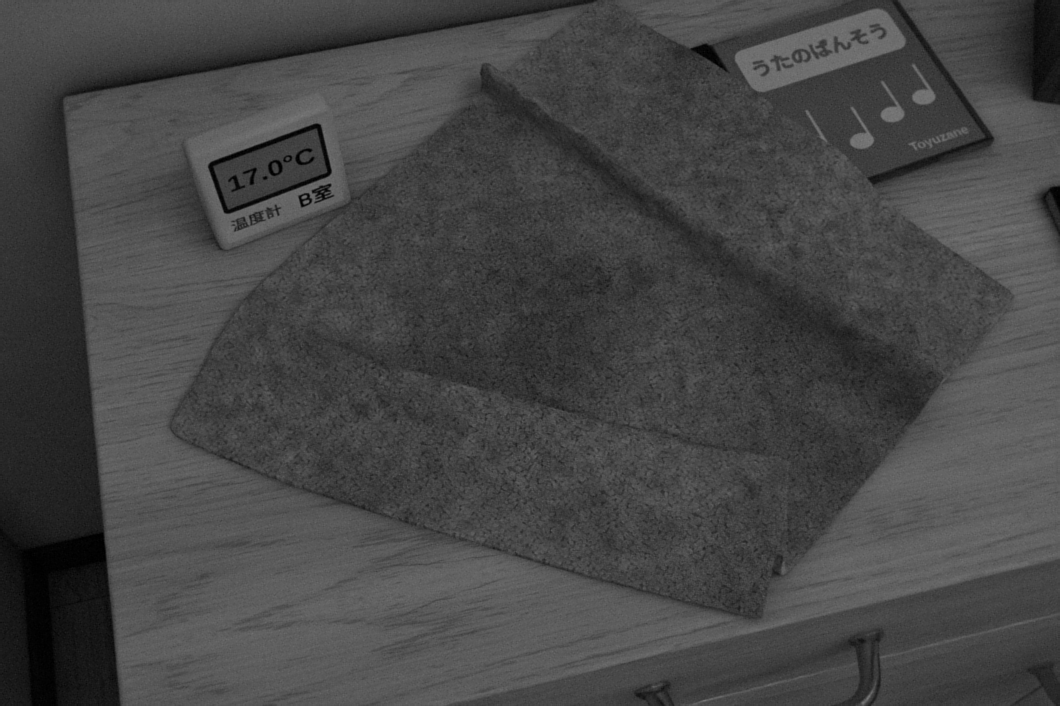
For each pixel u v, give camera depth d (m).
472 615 0.625
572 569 0.632
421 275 0.710
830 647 0.739
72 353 1.041
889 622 0.717
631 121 0.760
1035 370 0.690
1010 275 0.717
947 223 0.733
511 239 0.721
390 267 0.712
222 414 0.669
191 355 0.690
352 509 0.650
